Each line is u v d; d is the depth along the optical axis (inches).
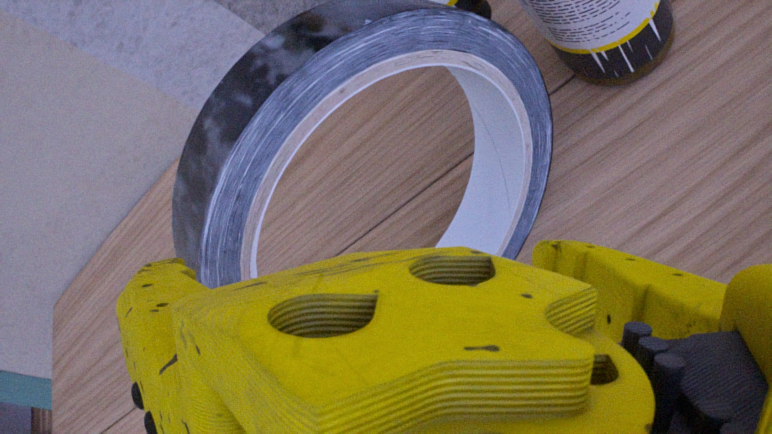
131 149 13.75
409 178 8.47
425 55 4.48
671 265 5.61
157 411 2.12
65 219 14.90
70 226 15.20
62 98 11.80
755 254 5.04
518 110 5.52
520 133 5.75
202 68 12.53
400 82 9.30
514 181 6.25
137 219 14.41
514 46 5.05
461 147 8.01
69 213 14.77
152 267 3.33
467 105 8.19
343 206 9.21
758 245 5.05
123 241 14.61
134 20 10.94
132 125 13.15
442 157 8.18
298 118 4.06
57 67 11.12
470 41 4.69
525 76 5.34
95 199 14.70
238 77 4.22
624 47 5.84
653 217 5.90
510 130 5.88
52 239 15.36
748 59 5.62
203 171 4.10
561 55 6.51
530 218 6.63
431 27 4.37
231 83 4.24
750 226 5.16
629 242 6.00
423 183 8.26
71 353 14.98
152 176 14.74
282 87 3.86
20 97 11.32
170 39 11.63
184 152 4.43
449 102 8.44
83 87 11.79
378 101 9.50
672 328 2.52
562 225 6.61
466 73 5.44
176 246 4.73
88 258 16.57
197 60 12.31
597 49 5.91
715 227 5.41
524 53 5.17
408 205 8.31
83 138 12.93
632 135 6.36
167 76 12.38
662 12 5.74
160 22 11.21
